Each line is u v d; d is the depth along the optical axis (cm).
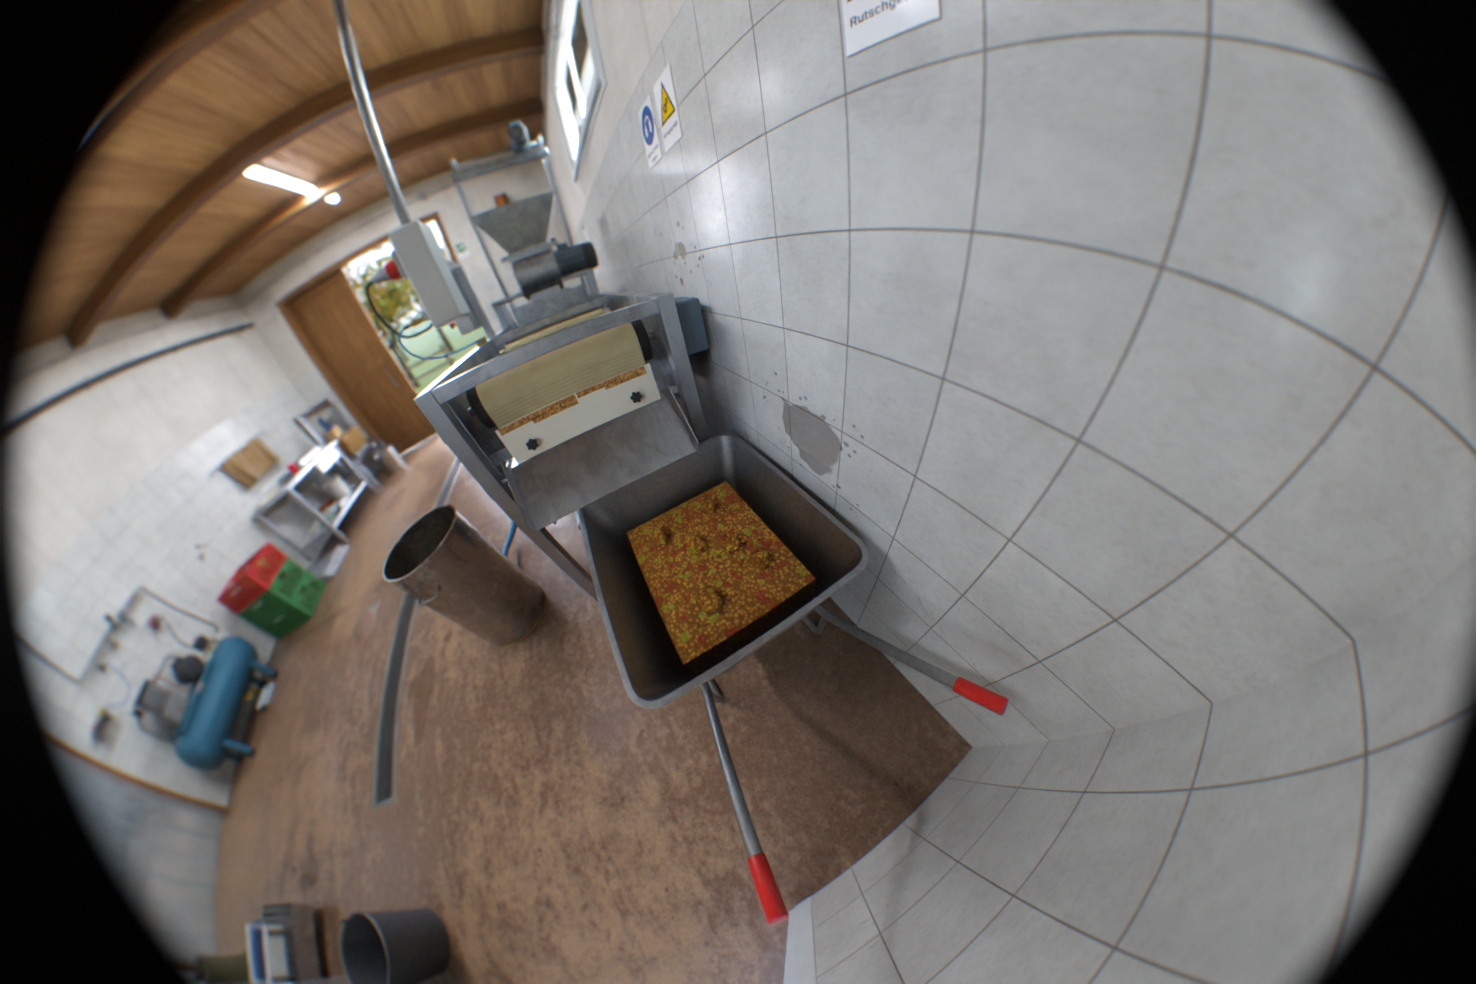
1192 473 15.6
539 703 93.6
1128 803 15.6
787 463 96.6
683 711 91.6
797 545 89.6
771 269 57.5
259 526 113.7
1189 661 17.4
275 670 81.1
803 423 77.4
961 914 19.5
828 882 49.7
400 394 291.8
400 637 114.7
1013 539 39.0
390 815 49.7
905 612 74.8
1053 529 32.5
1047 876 16.1
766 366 79.4
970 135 18.4
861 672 94.8
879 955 19.6
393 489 249.0
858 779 70.1
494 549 107.7
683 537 91.1
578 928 38.6
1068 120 11.1
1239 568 12.2
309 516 177.7
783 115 32.6
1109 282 16.6
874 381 50.7
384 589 140.0
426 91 73.3
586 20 45.6
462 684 97.2
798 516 84.8
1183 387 14.4
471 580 90.1
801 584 75.5
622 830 62.8
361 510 229.2
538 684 99.4
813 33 19.9
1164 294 12.9
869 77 20.7
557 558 98.4
